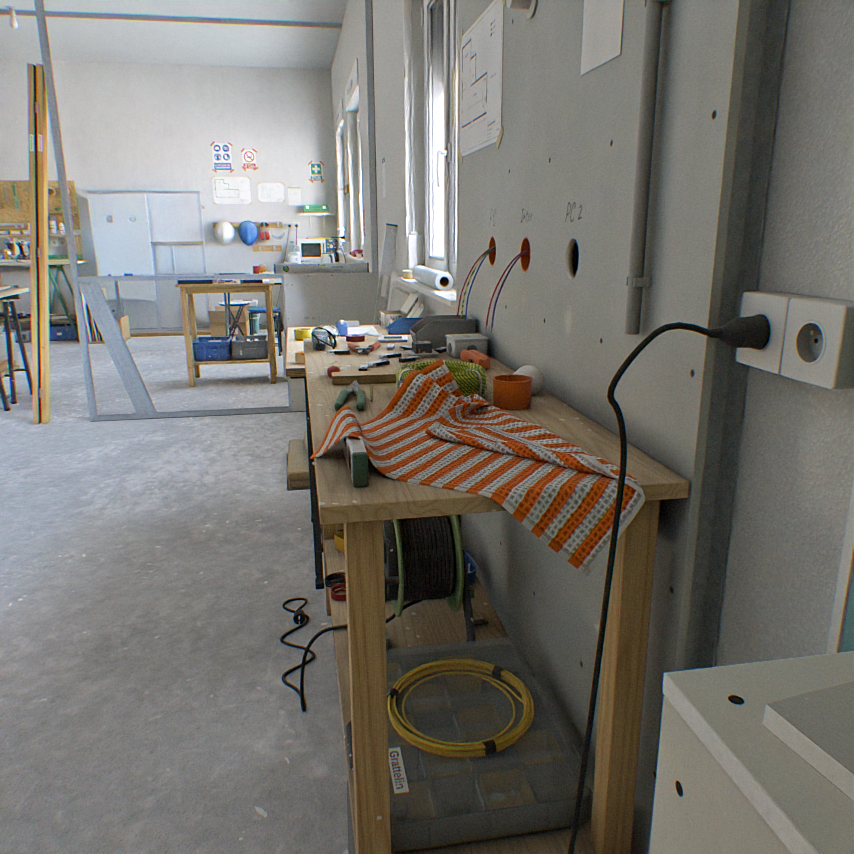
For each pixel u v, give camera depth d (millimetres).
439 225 3201
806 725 343
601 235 1119
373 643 908
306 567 2601
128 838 1443
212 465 3743
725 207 809
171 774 1612
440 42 3168
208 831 1458
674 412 928
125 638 2153
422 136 3365
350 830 1436
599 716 1048
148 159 8208
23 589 2454
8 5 5891
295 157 8472
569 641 1354
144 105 8061
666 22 897
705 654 998
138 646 2111
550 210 1333
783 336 753
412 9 3218
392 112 3702
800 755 340
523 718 1239
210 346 5922
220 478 3545
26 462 3811
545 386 1411
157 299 8338
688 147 863
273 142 8389
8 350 5084
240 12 6119
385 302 3810
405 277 3363
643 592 959
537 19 1347
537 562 1520
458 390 1273
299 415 4748
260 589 2443
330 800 1536
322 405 1292
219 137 8276
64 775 1611
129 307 8582
